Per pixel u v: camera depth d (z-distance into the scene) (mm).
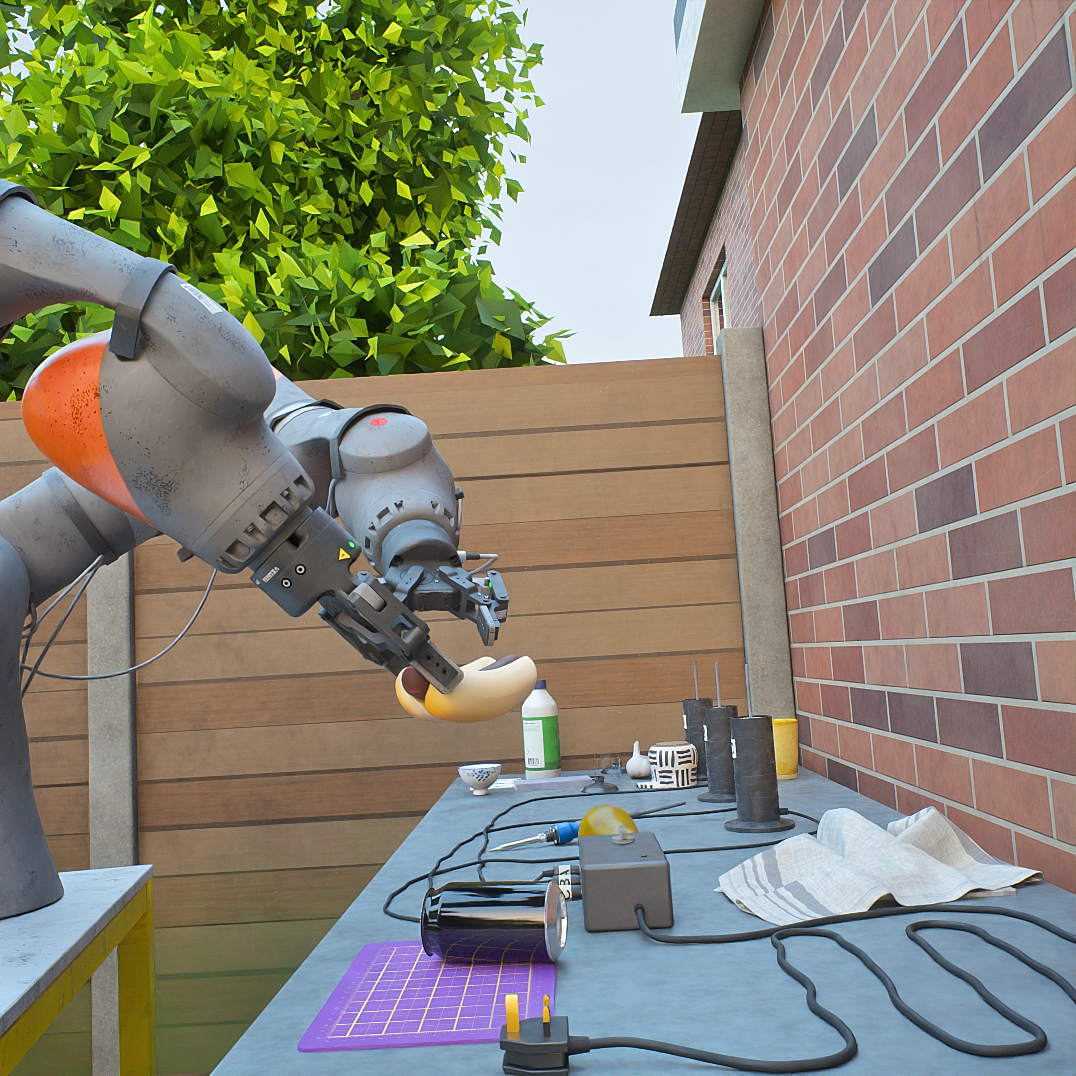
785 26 2132
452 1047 726
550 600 2490
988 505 1285
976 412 1304
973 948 880
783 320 2307
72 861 2446
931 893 1042
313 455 1214
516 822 1690
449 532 1075
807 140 2017
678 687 2461
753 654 2434
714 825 1552
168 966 2415
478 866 1330
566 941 975
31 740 2479
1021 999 753
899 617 1646
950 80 1322
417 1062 702
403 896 1204
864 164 1682
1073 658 1096
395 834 2437
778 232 2304
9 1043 829
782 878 1132
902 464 1589
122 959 1365
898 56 1500
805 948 908
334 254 3301
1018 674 1230
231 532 747
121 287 697
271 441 774
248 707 2477
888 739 1741
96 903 1191
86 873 1381
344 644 2489
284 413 1272
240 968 2411
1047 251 1098
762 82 2370
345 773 2455
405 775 2452
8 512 1293
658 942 954
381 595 750
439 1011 794
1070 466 1078
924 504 1506
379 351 3113
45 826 2456
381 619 747
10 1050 830
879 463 1699
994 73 1197
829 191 1889
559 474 2523
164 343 701
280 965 2410
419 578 985
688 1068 666
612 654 2473
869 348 1714
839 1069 650
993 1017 722
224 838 2444
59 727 2481
